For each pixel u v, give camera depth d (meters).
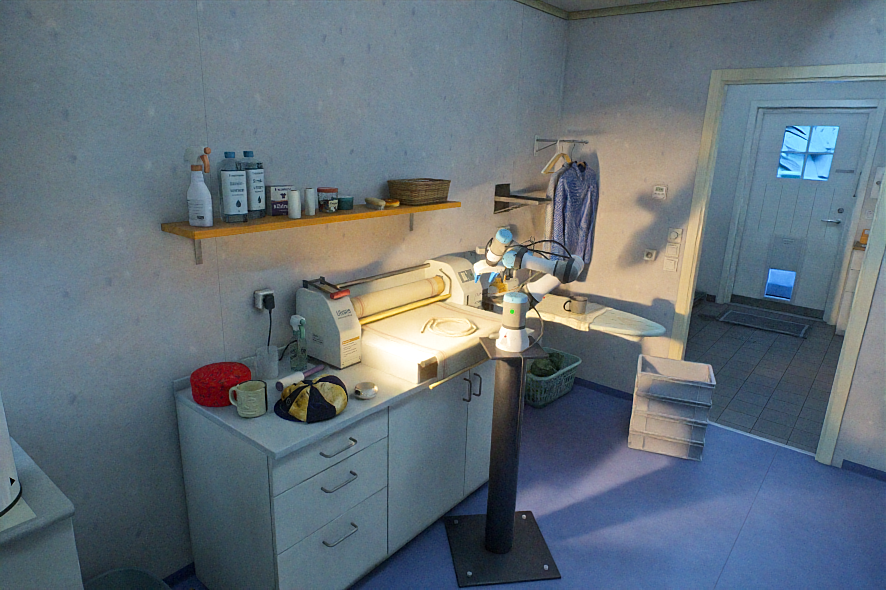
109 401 1.853
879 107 5.113
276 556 1.777
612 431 3.451
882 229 2.806
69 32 1.570
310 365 2.275
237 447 1.795
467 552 2.390
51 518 1.211
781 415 3.728
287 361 2.306
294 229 2.291
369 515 2.097
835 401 3.079
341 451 1.849
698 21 3.146
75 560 1.298
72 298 1.708
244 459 1.781
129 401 1.905
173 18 1.774
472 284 2.858
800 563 2.408
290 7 2.081
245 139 2.045
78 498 1.838
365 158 2.513
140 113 1.754
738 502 2.805
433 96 2.778
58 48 1.558
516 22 3.193
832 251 5.653
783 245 5.896
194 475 2.046
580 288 3.924
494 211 3.390
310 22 2.159
